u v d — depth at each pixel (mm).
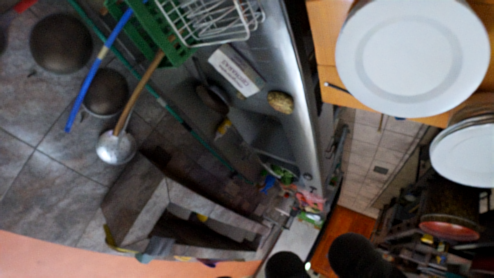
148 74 581
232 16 450
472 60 157
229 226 1109
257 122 1356
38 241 436
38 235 433
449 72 200
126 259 791
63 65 439
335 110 1253
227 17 461
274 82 609
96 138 597
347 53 284
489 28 157
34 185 421
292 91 600
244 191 1608
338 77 447
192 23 546
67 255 533
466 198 773
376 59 271
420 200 1412
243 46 535
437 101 241
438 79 222
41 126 422
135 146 706
